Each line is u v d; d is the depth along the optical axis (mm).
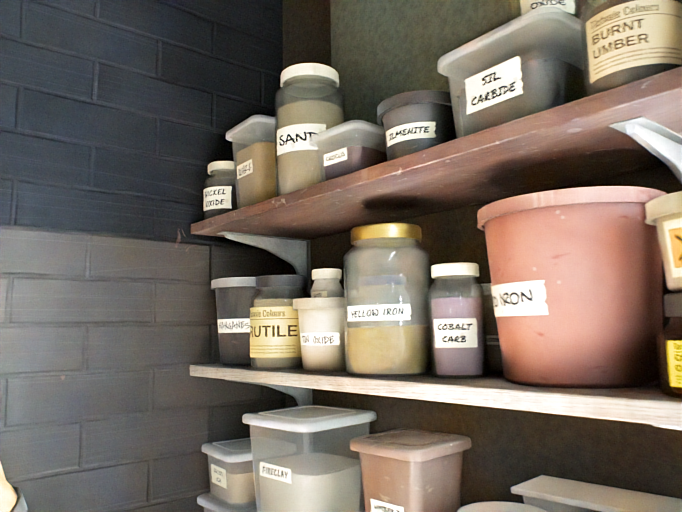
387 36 1017
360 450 690
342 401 1051
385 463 673
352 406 1030
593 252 530
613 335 526
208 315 1094
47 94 952
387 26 1019
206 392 1074
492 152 596
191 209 1095
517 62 573
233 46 1196
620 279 528
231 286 971
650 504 588
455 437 705
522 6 624
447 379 649
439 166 644
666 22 481
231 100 1178
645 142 529
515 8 641
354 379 698
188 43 1129
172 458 1020
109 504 945
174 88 1100
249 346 967
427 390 612
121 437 968
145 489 984
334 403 1068
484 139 578
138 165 1038
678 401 433
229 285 971
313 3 1202
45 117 946
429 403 898
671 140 563
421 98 679
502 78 587
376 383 670
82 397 936
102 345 965
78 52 992
